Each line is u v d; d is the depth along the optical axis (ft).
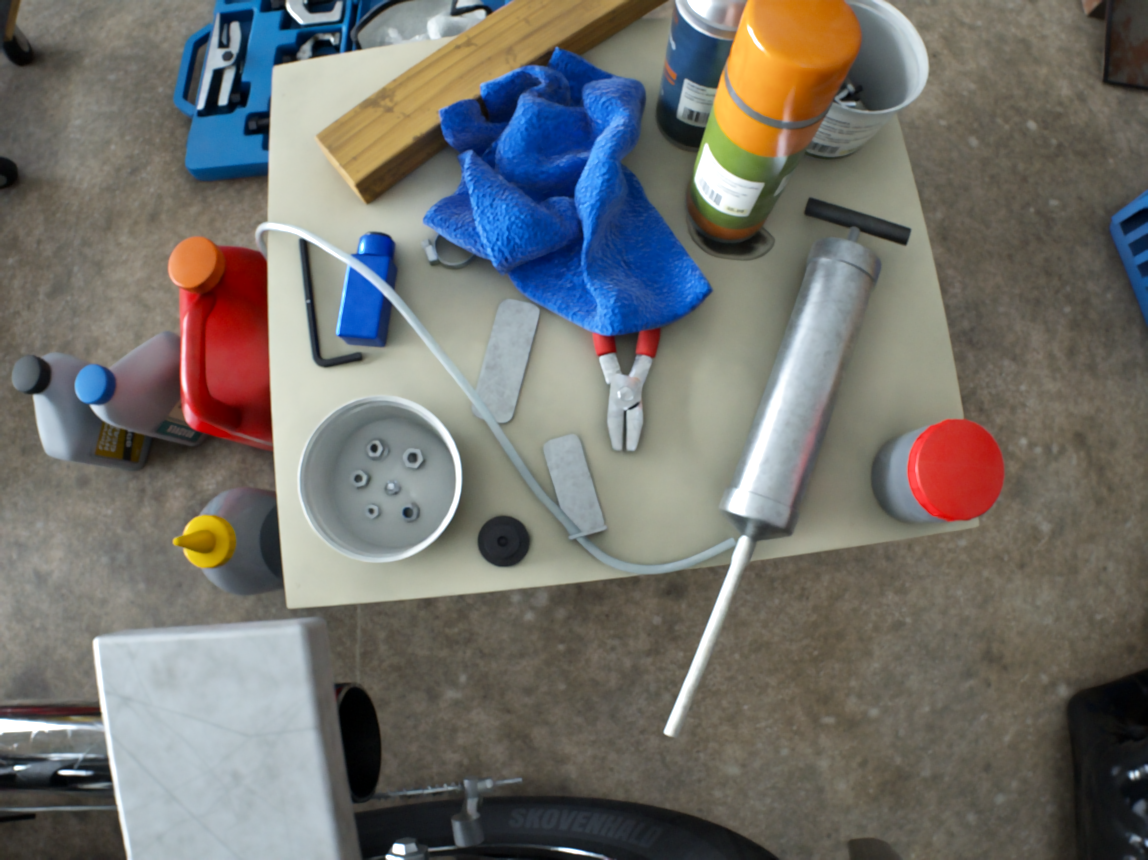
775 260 1.924
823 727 2.822
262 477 2.921
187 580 2.865
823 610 2.879
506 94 1.818
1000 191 3.113
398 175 1.910
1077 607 2.884
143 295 3.011
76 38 3.184
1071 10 3.264
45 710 1.907
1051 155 3.145
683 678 2.843
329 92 1.976
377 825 2.430
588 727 2.817
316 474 1.764
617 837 2.236
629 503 1.844
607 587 2.884
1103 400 2.998
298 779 0.365
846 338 1.734
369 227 1.925
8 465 2.912
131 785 0.358
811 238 1.934
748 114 1.338
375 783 1.958
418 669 2.837
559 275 1.883
